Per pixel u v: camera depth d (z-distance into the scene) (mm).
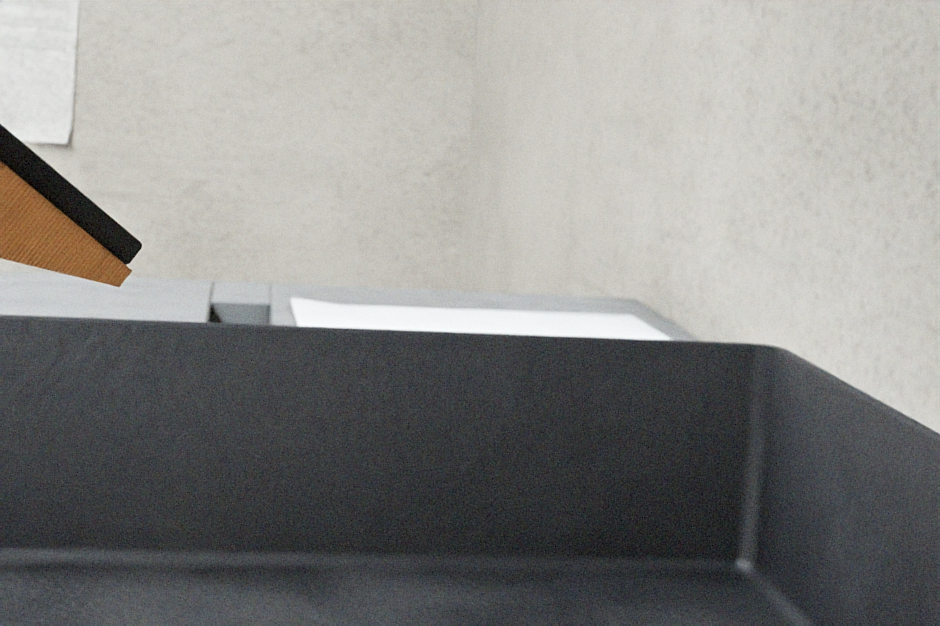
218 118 1866
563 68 1352
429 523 397
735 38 872
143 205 1870
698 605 383
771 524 398
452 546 399
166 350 380
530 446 398
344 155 1895
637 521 406
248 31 1855
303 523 392
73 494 383
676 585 397
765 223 810
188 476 386
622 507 404
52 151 1844
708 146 915
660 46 1032
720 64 898
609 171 1164
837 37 720
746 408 405
